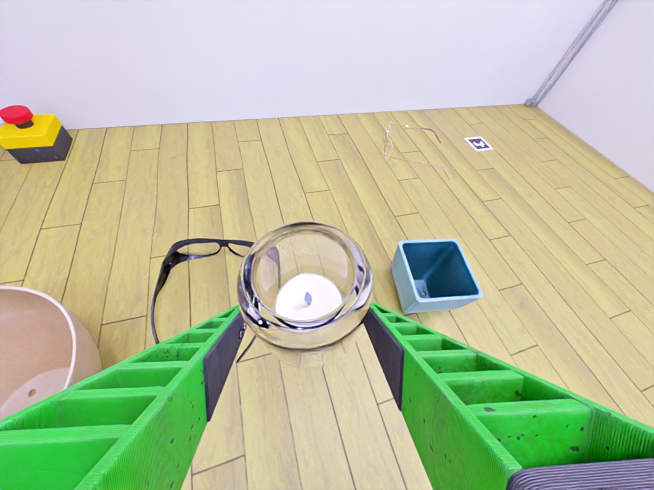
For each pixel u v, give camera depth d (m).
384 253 0.449
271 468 0.274
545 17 0.644
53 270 0.370
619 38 0.653
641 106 0.638
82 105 0.516
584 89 0.734
